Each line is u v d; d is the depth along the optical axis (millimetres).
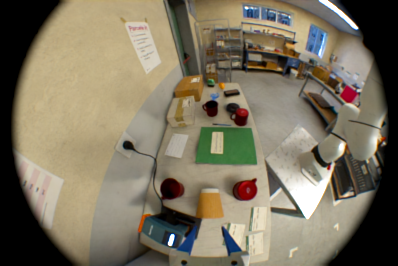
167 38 571
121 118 299
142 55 362
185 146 524
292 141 436
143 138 426
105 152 222
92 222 94
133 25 240
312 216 407
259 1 1178
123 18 176
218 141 494
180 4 810
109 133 245
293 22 1289
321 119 1246
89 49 119
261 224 220
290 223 500
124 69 282
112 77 236
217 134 522
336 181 435
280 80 2501
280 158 399
